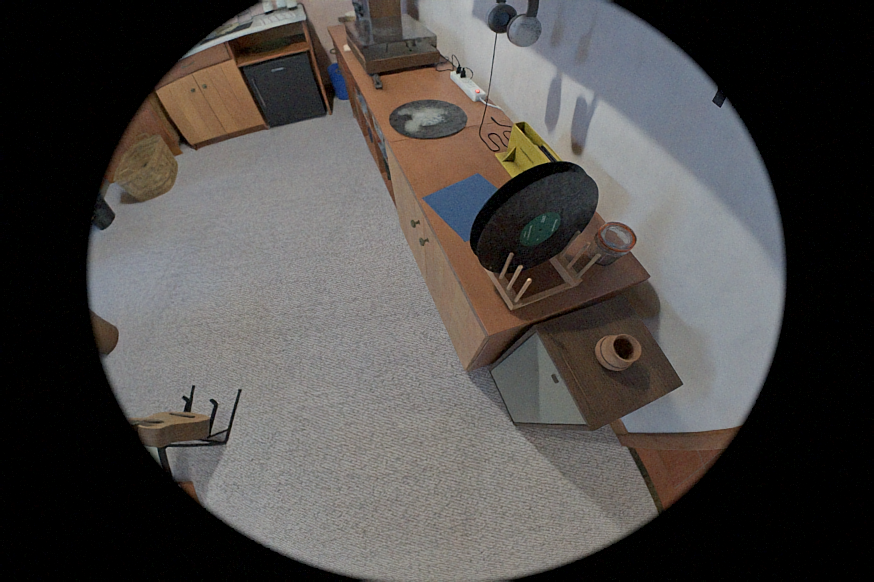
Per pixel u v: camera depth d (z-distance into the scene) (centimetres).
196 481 108.8
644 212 77.7
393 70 135.2
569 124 92.0
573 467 116.0
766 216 47.1
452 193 91.2
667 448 91.4
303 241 176.6
